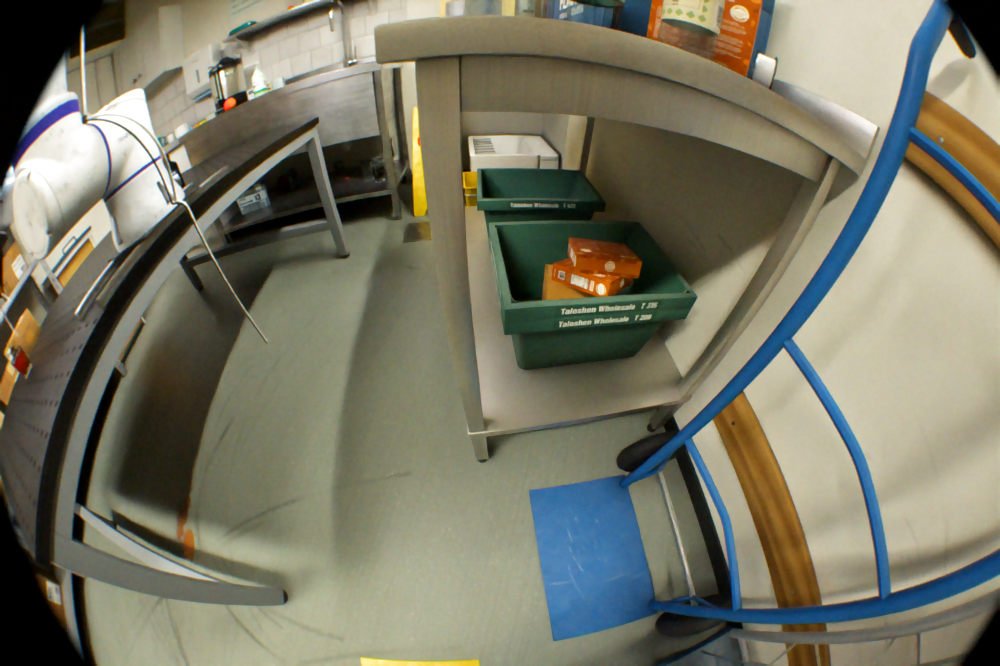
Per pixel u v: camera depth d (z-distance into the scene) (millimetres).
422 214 1641
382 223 1595
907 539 144
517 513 732
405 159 1793
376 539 649
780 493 434
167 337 971
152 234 267
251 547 545
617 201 1058
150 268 270
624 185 985
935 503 115
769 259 414
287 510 647
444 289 339
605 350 735
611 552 662
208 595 246
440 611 551
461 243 297
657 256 687
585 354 734
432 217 269
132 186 193
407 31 123
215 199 440
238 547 530
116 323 198
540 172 1070
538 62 180
